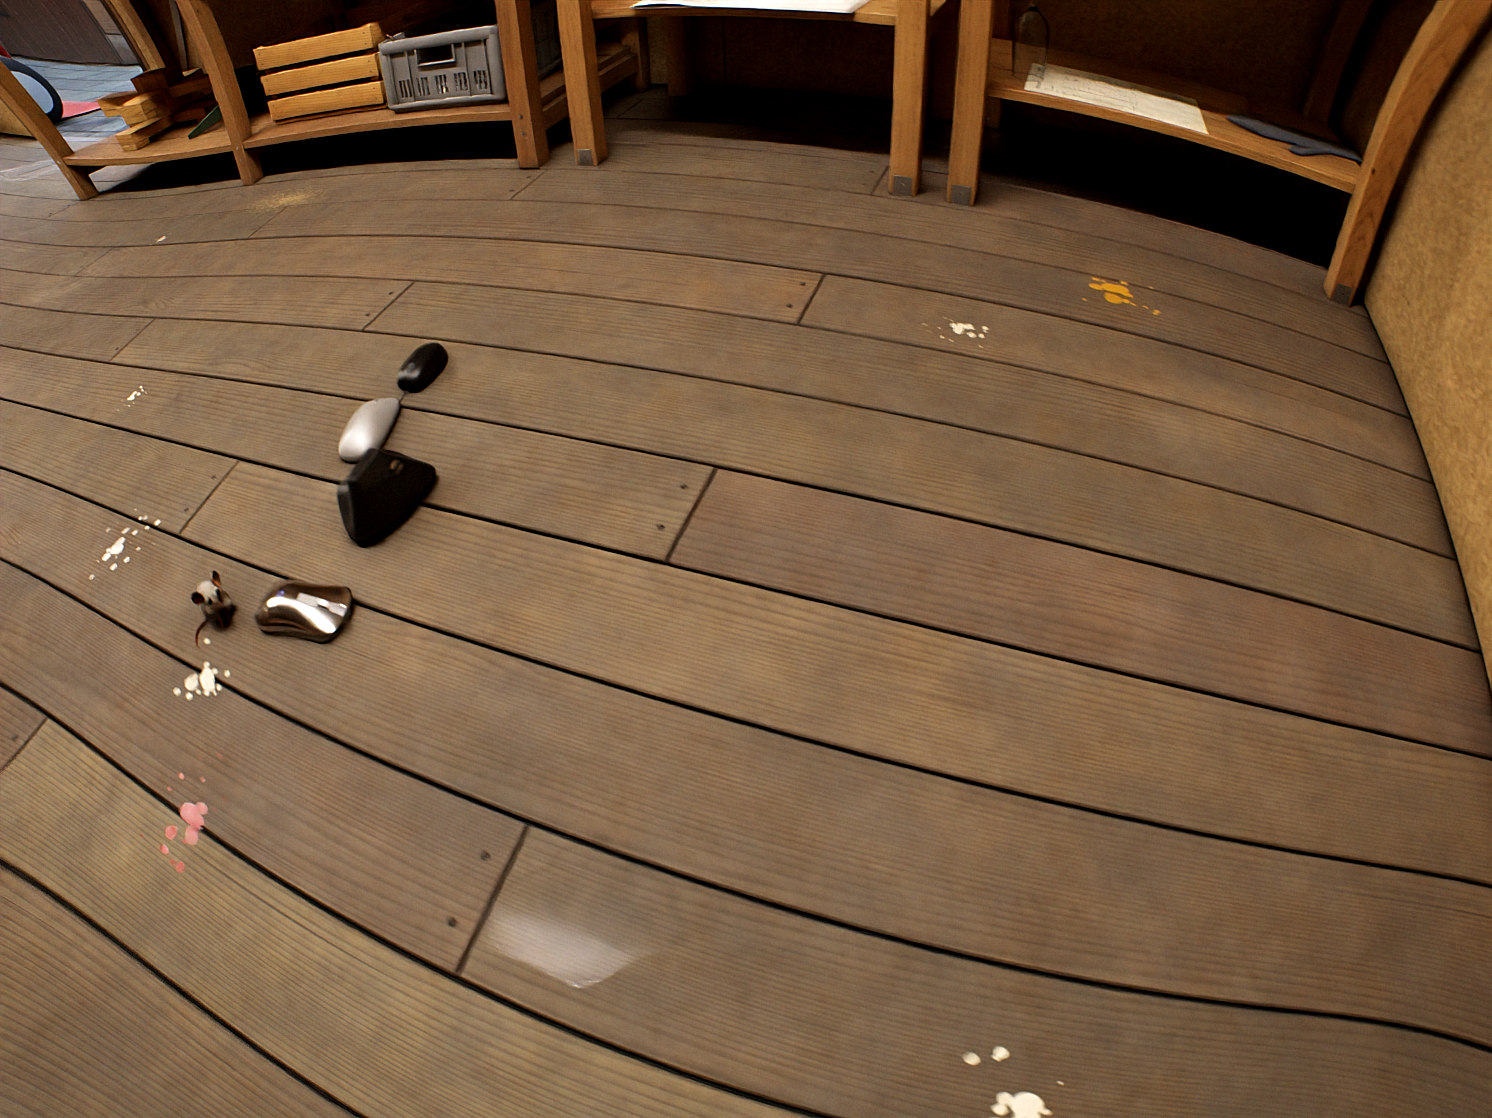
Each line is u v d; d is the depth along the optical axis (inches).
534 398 37.90
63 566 32.18
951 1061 19.76
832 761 25.85
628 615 29.69
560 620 29.60
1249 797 24.21
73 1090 17.95
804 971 21.61
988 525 32.31
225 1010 19.74
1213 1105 17.97
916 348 39.68
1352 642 27.90
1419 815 22.93
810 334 40.55
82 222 66.48
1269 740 25.50
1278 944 20.87
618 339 40.76
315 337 43.10
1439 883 21.23
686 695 27.52
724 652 28.60
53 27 132.97
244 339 44.02
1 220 68.91
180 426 38.73
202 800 24.51
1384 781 23.97
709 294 43.28
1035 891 22.83
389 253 49.27
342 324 43.74
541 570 31.13
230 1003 19.91
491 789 25.31
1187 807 24.20
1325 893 21.70
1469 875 21.25
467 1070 19.51
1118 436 35.46
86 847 22.83
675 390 37.87
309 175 62.58
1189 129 42.55
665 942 22.20
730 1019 20.75
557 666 28.42
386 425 36.30
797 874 23.50
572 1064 19.84
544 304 43.34
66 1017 19.13
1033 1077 19.26
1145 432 35.65
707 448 35.23
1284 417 36.64
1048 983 20.99
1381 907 21.05
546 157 56.95
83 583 31.37
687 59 63.68
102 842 23.01
